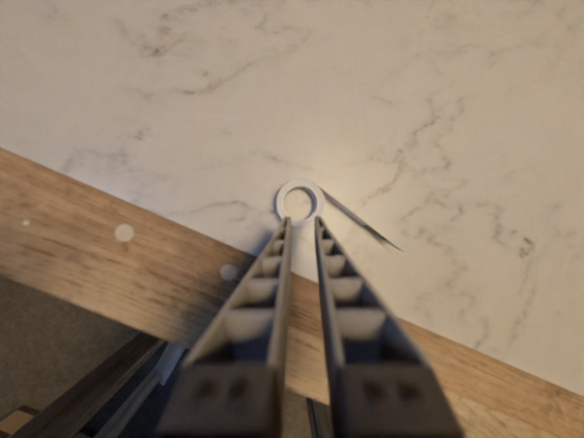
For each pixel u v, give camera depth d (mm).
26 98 172
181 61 179
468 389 193
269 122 183
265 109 182
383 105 188
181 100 179
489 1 194
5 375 914
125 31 176
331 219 185
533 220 195
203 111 180
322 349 186
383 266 187
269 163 182
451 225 191
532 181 196
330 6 186
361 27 188
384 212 188
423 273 189
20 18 172
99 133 175
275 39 183
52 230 175
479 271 192
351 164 186
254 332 70
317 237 111
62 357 927
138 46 177
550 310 196
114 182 175
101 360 936
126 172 176
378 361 74
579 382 197
